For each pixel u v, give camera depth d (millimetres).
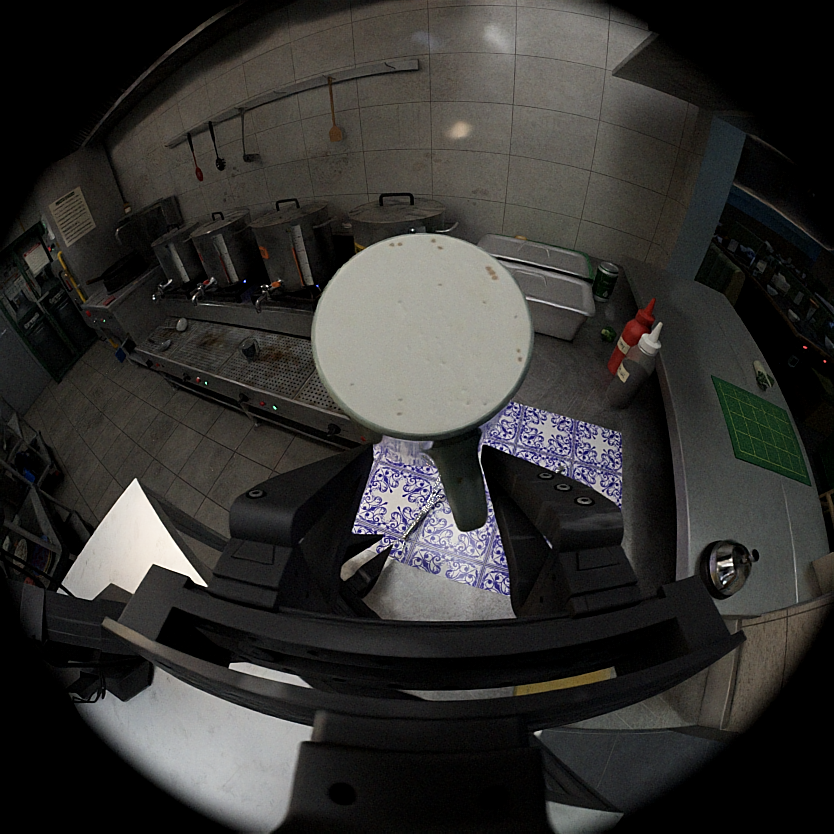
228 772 180
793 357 1262
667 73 258
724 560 243
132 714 194
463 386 84
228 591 56
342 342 86
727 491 335
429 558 406
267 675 289
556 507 74
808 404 1381
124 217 1362
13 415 1106
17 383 1662
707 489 343
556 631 51
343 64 659
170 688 246
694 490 345
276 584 60
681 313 636
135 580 344
